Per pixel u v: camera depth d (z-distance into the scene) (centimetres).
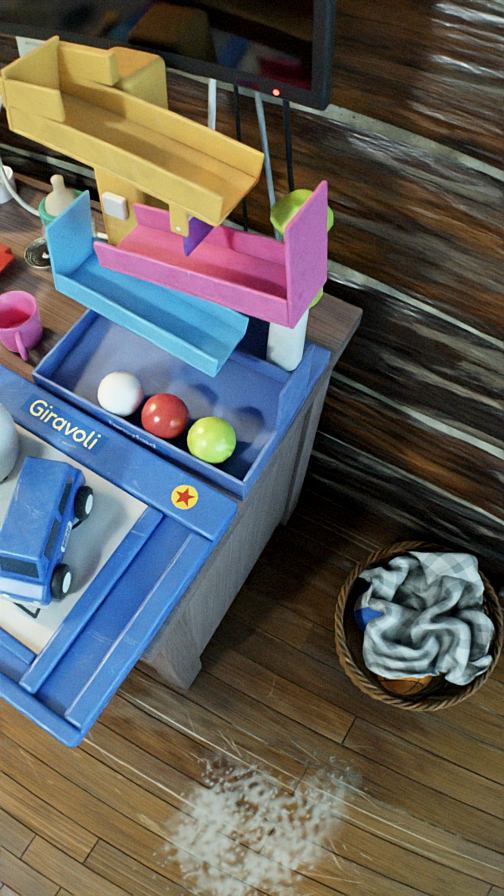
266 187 69.0
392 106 53.0
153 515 54.9
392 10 45.0
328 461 112.9
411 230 63.5
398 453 99.5
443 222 60.4
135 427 58.1
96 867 90.1
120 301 58.0
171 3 39.4
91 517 55.7
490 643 99.9
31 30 48.3
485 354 72.2
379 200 62.6
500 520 100.1
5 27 49.2
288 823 95.0
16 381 61.7
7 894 86.4
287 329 57.6
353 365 87.2
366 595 106.1
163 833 93.7
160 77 44.5
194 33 41.2
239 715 104.3
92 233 58.1
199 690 106.4
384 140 57.0
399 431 94.6
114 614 51.4
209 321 58.4
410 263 67.3
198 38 41.5
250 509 80.1
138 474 56.8
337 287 76.9
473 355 73.3
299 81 41.1
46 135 40.6
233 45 40.7
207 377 63.3
